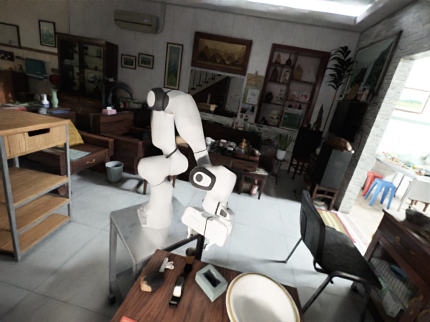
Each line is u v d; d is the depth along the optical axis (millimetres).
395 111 3681
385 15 2743
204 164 872
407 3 2379
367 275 1237
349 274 1203
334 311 1469
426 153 3722
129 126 3470
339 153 2636
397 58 2382
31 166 2067
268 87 4156
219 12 3692
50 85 4647
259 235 2125
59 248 1552
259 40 3711
